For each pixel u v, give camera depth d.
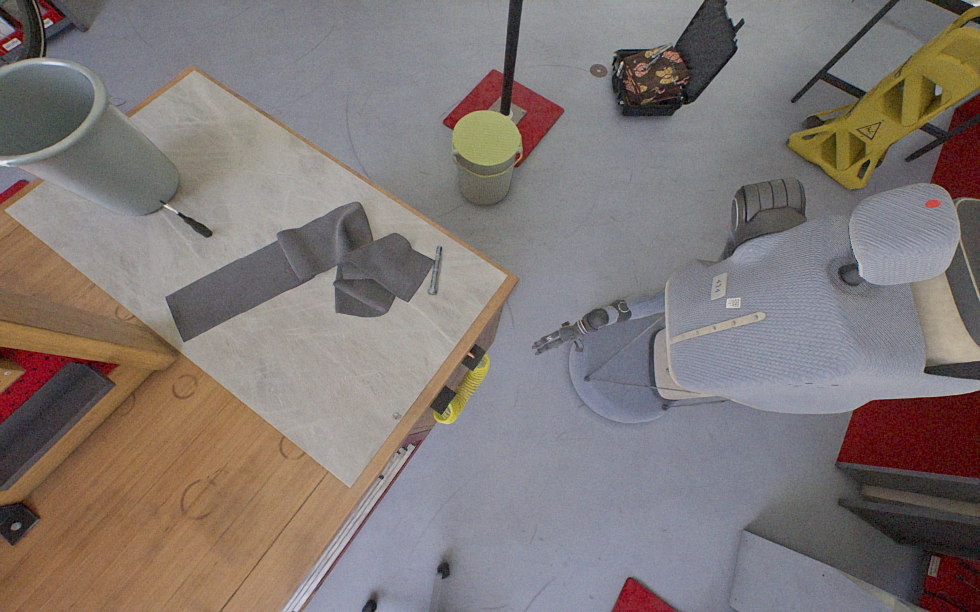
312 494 0.793
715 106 2.366
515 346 1.806
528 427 1.692
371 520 1.542
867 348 0.611
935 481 1.353
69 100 0.849
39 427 0.683
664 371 1.502
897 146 2.347
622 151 2.212
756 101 2.399
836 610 1.144
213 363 0.863
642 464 1.670
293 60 2.288
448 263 0.976
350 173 1.045
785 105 2.403
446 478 1.607
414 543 1.525
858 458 1.732
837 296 0.635
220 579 0.737
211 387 0.848
